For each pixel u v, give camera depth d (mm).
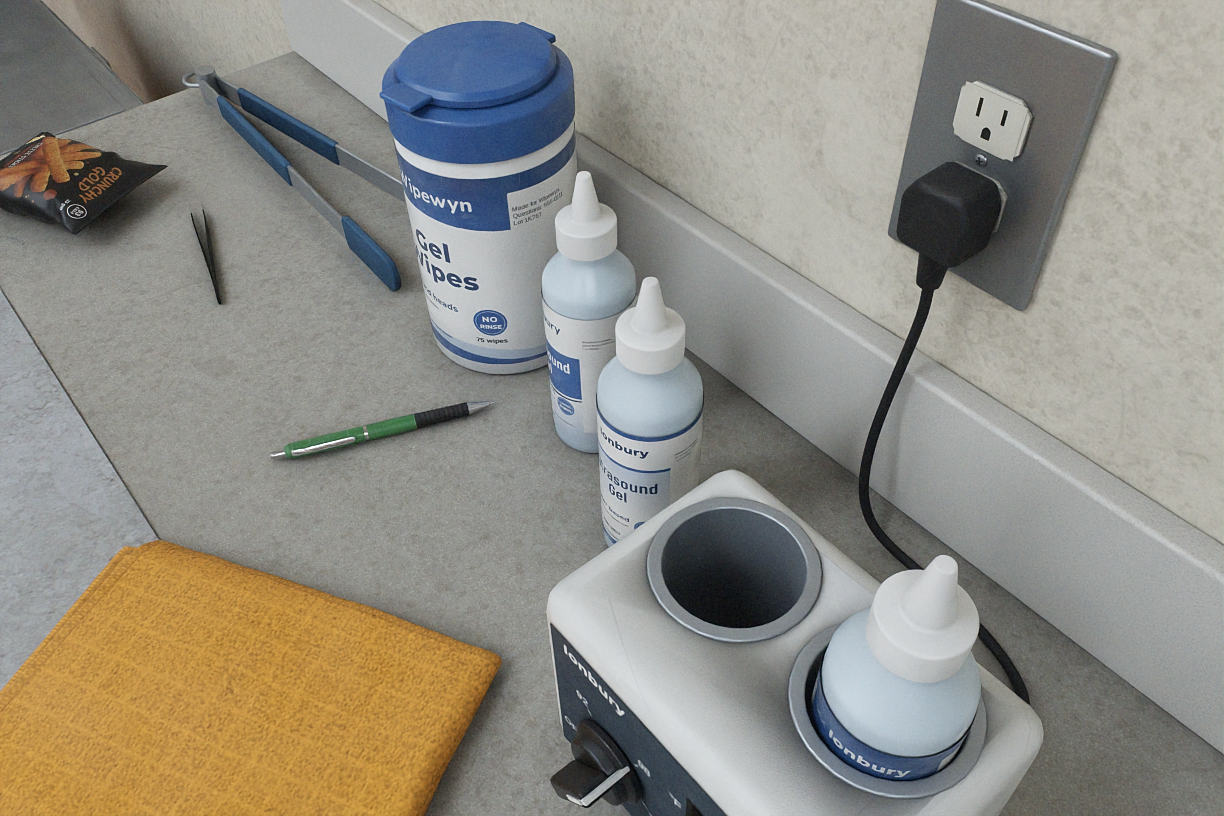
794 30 496
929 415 523
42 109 1058
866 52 468
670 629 388
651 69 599
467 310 631
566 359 564
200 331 710
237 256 769
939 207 433
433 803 473
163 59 1491
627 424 477
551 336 561
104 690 499
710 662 377
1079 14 381
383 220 796
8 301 739
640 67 606
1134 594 472
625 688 377
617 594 399
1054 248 439
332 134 887
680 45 568
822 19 479
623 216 664
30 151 810
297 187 811
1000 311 479
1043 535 500
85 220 768
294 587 543
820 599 395
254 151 871
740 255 591
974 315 493
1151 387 434
